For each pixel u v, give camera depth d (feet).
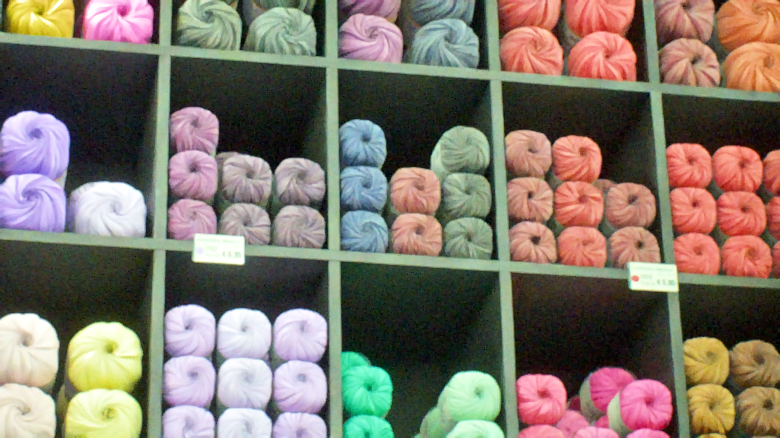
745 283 10.120
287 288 10.117
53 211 9.720
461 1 10.569
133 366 9.502
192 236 9.795
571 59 10.670
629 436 9.738
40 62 10.221
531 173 10.231
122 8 10.229
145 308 9.925
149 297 9.781
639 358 10.365
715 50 10.967
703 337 10.658
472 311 10.363
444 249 10.029
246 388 9.491
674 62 10.602
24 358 9.378
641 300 10.254
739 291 10.164
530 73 10.477
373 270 9.940
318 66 10.263
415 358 10.888
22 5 10.163
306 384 9.552
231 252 9.761
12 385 9.377
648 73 10.551
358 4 10.497
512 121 10.755
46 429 9.329
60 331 10.565
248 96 10.520
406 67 10.333
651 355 10.197
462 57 10.427
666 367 9.978
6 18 10.211
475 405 9.652
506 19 10.660
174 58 10.192
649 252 10.099
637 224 10.208
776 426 9.818
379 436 9.514
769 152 11.048
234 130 10.830
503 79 10.390
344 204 10.035
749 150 10.434
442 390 10.876
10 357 9.378
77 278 10.009
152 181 10.047
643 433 9.694
